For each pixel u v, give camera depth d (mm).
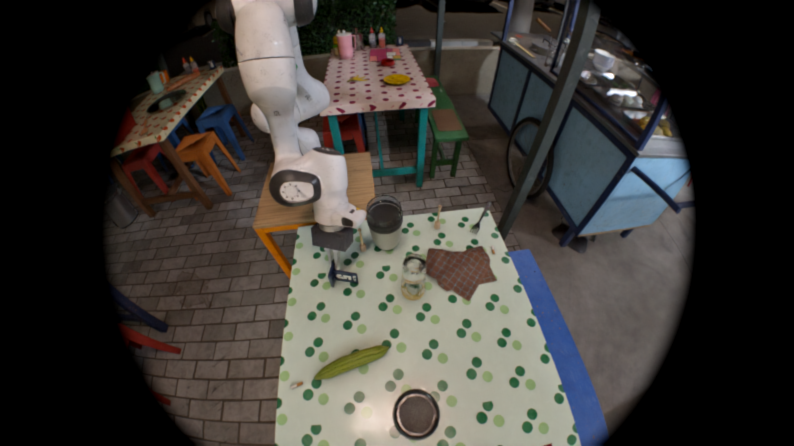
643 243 1714
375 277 779
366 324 690
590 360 1251
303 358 635
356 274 721
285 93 480
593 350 1283
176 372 1225
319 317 703
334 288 758
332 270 720
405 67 1856
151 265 1663
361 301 732
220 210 1991
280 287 1569
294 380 602
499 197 2023
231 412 1128
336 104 1490
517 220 1872
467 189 2088
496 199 2028
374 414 557
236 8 419
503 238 1729
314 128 2724
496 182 2134
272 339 1367
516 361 621
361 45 2133
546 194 2040
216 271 1638
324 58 2650
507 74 2016
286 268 1146
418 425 536
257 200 2052
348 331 679
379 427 540
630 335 1312
